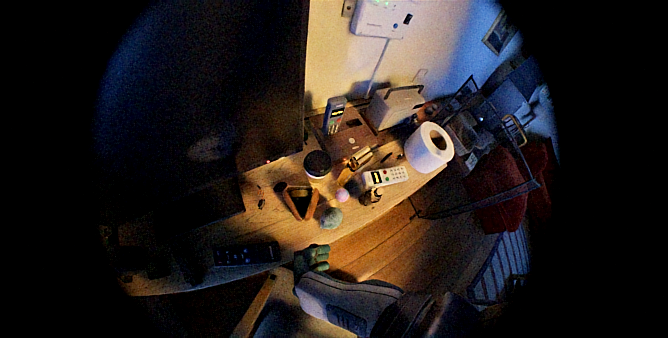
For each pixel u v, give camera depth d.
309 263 0.190
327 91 0.497
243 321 0.248
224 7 0.079
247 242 0.335
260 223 0.361
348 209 0.404
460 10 0.277
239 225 0.350
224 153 0.255
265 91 0.192
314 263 0.200
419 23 0.331
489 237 0.891
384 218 0.914
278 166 0.434
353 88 0.535
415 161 0.464
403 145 0.523
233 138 0.238
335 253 0.797
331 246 0.813
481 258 0.801
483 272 0.734
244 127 0.230
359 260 0.789
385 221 0.906
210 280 0.271
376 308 0.082
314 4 0.225
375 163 0.475
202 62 0.113
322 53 0.354
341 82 0.484
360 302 0.091
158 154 0.165
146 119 0.114
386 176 0.431
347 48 0.366
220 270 0.290
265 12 0.102
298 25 0.129
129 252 0.180
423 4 0.262
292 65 0.175
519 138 1.534
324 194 0.415
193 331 0.409
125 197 0.166
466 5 0.251
